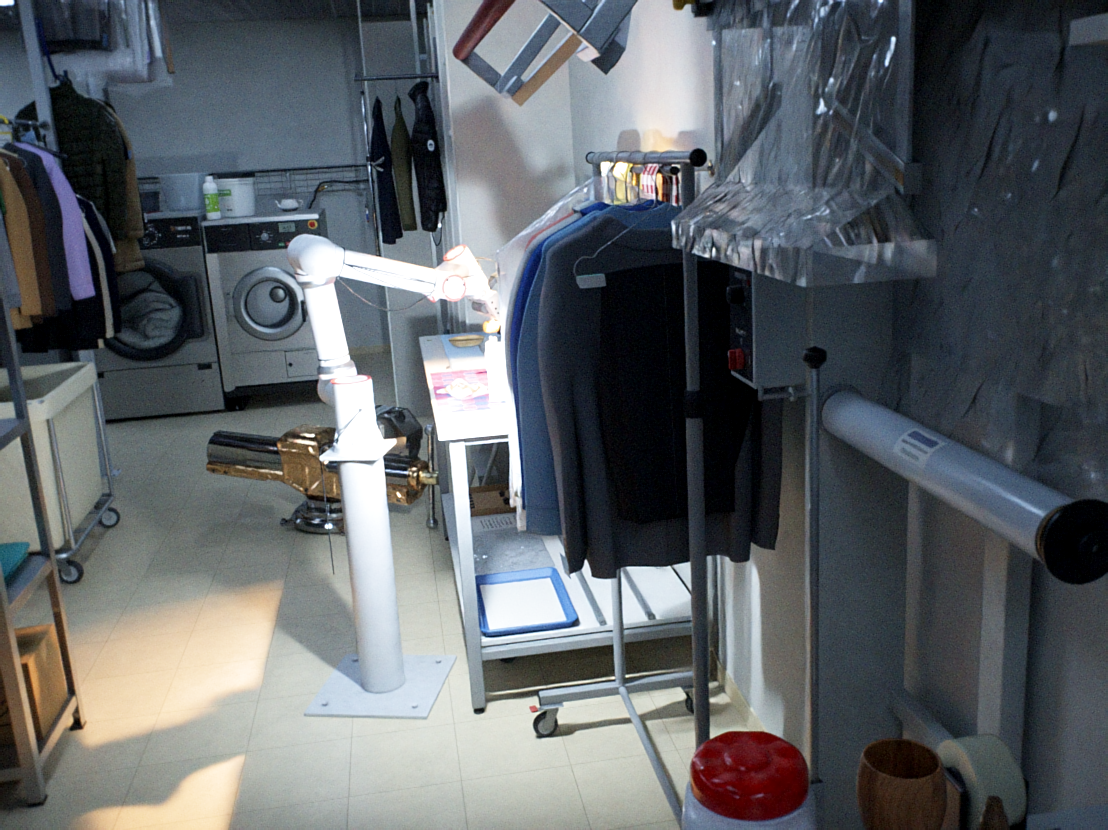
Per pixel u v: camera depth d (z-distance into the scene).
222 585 4.272
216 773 2.950
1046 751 1.566
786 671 2.671
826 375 1.777
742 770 0.960
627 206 2.389
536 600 3.406
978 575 1.708
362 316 9.094
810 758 1.569
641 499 2.123
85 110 5.521
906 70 1.038
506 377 2.564
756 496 2.305
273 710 3.271
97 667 3.627
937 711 1.892
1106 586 1.393
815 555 1.486
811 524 1.477
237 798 2.828
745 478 2.264
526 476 2.367
